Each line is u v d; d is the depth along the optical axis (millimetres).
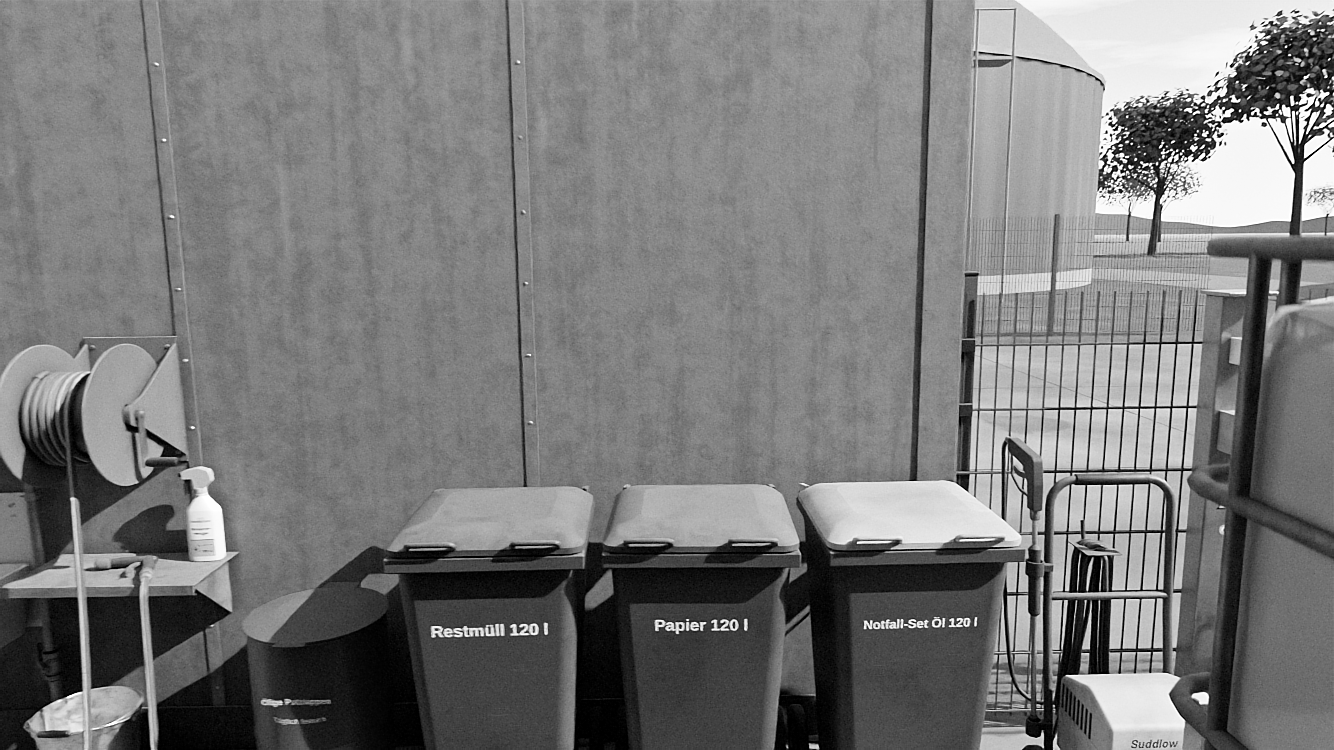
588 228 2599
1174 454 6471
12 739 2811
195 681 2800
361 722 2401
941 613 2202
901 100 2558
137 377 2466
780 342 2663
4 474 2683
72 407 2322
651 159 2571
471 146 2556
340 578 2755
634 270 2621
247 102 2525
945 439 2714
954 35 2526
